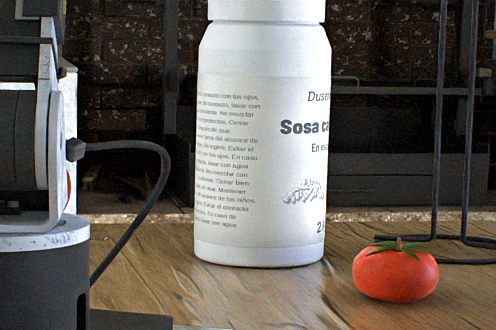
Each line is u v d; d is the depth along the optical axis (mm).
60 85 2767
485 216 3001
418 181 3047
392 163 3033
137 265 980
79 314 644
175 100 3164
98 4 3422
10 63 608
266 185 962
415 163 3042
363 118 3545
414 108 3565
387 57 3580
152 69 3475
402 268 846
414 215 2971
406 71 3597
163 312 824
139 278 931
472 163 3066
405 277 846
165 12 3143
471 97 1041
